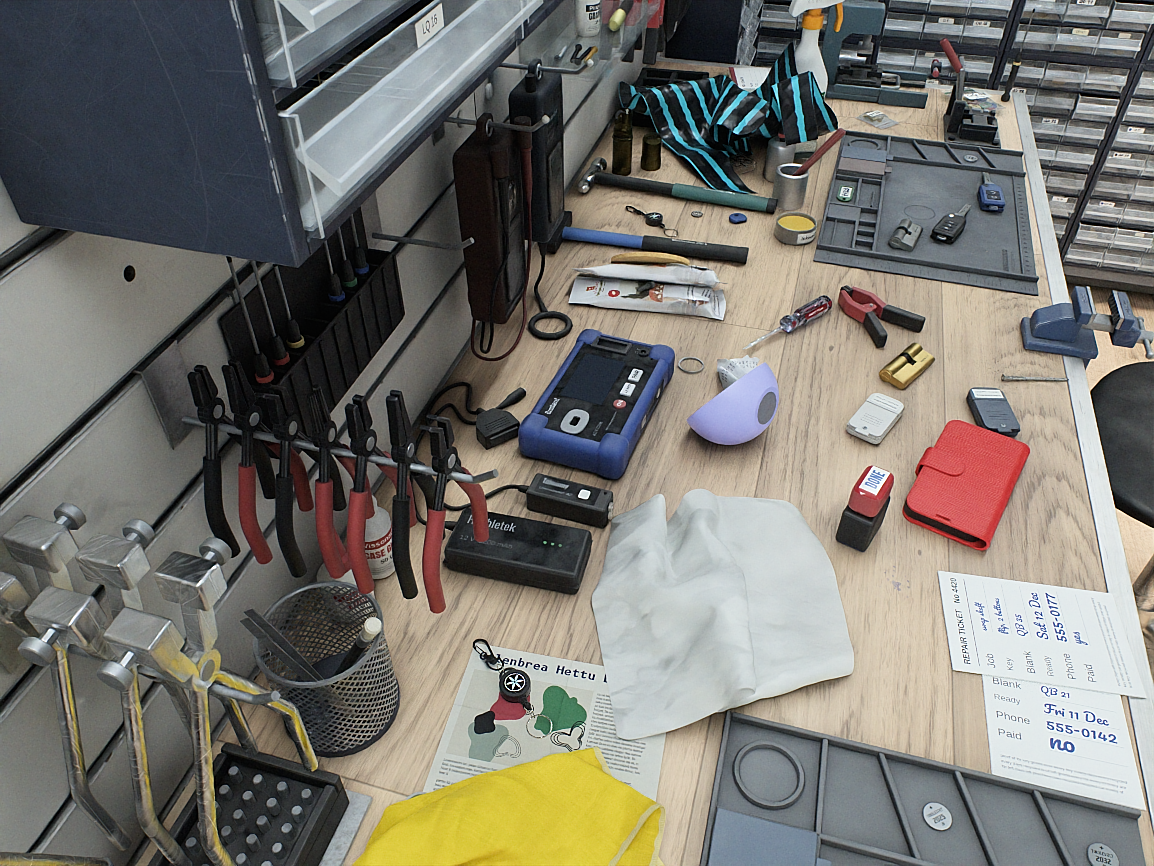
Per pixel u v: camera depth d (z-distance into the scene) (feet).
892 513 2.795
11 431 1.449
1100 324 3.339
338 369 2.294
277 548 2.339
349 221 2.356
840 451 3.008
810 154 4.679
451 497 2.851
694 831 2.052
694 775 2.153
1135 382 4.839
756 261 3.925
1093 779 2.140
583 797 2.063
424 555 1.749
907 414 3.151
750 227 4.151
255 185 1.208
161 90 1.151
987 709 2.280
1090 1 6.799
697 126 4.783
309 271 2.211
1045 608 2.512
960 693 2.319
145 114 1.183
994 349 3.437
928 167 4.595
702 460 2.977
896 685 2.337
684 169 4.605
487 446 3.005
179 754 2.082
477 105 3.087
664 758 2.186
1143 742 2.215
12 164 1.310
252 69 1.099
